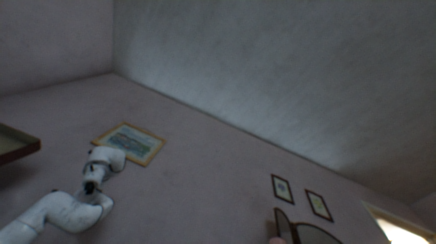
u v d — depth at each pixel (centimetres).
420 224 185.4
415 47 137.0
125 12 171.8
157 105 185.4
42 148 96.8
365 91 160.1
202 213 100.5
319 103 174.4
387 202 198.9
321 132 189.2
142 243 77.4
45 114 117.7
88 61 170.6
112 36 186.7
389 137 175.9
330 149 196.9
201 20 160.6
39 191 79.2
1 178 77.8
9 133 78.2
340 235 127.5
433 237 175.4
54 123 114.3
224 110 201.8
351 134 183.0
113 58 199.9
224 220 102.1
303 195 150.6
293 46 154.8
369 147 185.7
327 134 188.8
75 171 93.0
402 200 209.5
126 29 180.0
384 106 162.8
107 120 136.1
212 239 90.4
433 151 173.3
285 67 164.8
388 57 143.9
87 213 49.3
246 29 156.3
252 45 161.7
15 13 105.2
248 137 203.3
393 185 202.1
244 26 155.5
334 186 183.7
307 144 200.1
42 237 66.9
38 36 121.6
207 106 204.1
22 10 107.7
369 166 196.8
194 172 124.9
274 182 149.0
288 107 183.4
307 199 148.1
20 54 116.1
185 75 190.9
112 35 186.1
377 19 133.7
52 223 45.8
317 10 138.9
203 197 110.0
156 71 196.1
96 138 115.1
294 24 146.7
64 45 141.6
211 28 162.1
